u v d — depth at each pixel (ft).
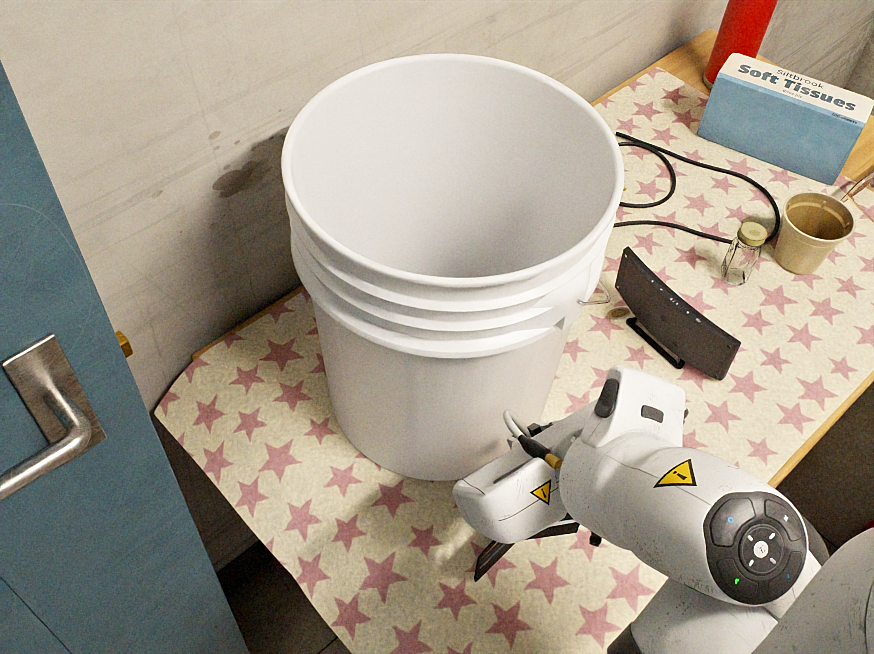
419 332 2.433
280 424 3.325
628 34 4.595
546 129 2.863
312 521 3.130
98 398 2.387
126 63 2.564
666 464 1.899
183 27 2.628
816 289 3.856
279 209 3.458
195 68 2.751
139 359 3.413
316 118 2.674
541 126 2.871
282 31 2.911
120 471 2.664
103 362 2.314
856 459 6.064
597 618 2.909
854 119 4.017
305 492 3.171
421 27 3.395
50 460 2.097
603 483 2.037
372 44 3.257
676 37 5.017
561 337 2.765
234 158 3.112
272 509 3.197
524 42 3.957
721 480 1.777
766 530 1.732
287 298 3.732
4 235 1.855
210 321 3.581
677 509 1.786
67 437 2.129
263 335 3.591
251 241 3.456
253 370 3.473
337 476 3.194
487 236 3.360
